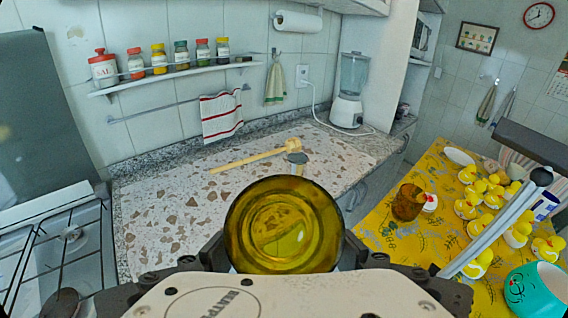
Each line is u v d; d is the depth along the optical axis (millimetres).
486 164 653
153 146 652
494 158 1454
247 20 658
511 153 1102
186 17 520
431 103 1876
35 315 208
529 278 201
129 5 394
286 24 652
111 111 498
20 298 220
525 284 202
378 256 91
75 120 426
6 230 310
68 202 429
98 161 524
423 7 887
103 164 540
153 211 478
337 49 1043
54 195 393
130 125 562
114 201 484
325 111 1185
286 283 61
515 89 1130
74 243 362
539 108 1026
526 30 931
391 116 942
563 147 122
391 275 60
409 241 400
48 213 390
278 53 822
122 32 419
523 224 325
